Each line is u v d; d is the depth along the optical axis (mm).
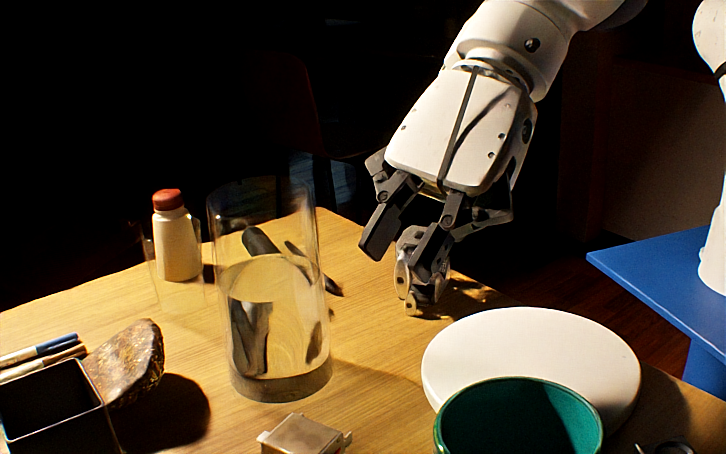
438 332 692
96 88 6216
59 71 6179
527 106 512
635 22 2236
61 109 5596
